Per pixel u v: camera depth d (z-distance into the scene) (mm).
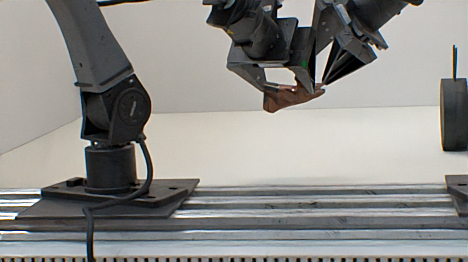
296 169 1383
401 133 1653
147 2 2049
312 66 1298
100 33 1042
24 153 1652
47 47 1893
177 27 2048
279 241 1002
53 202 1094
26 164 1542
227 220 1011
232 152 1553
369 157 1446
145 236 1031
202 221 1016
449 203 1031
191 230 1022
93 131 1122
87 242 958
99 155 1073
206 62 2051
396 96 1994
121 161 1079
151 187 1104
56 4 1034
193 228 1025
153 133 1804
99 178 1079
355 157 1452
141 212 1022
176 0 2037
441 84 1496
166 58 2065
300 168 1389
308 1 1988
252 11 1172
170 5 2041
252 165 1432
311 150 1533
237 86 2049
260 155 1512
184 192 1084
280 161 1452
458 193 1009
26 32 1781
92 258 961
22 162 1563
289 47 1233
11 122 1698
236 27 1188
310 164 1415
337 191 1116
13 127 1706
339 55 1249
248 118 1939
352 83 2005
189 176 1373
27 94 1778
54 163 1538
